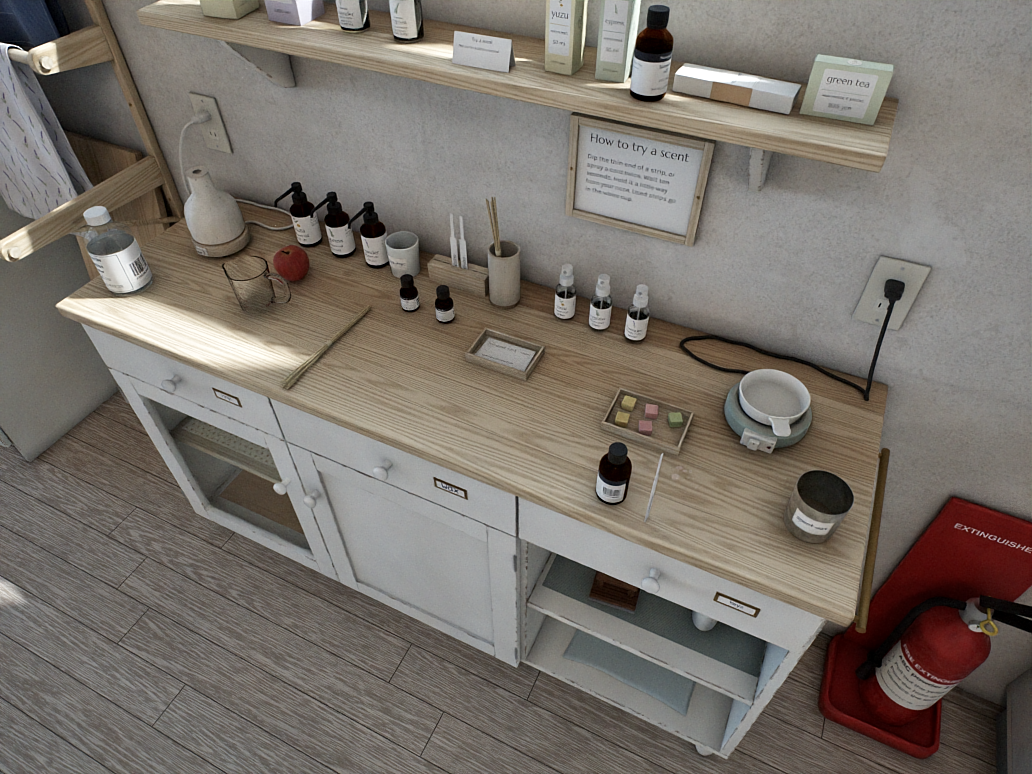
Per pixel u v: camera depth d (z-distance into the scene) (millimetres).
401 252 1299
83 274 2039
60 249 1951
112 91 1523
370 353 1201
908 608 1461
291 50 1023
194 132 1493
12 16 1372
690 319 1236
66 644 1684
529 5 993
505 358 1178
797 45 876
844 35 847
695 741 1409
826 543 934
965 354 1051
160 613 1738
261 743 1525
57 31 1324
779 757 1499
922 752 1464
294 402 1133
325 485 1349
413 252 1312
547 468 1025
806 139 788
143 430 2160
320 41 1008
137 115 1502
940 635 1279
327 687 1608
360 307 1289
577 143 1092
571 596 1330
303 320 1264
